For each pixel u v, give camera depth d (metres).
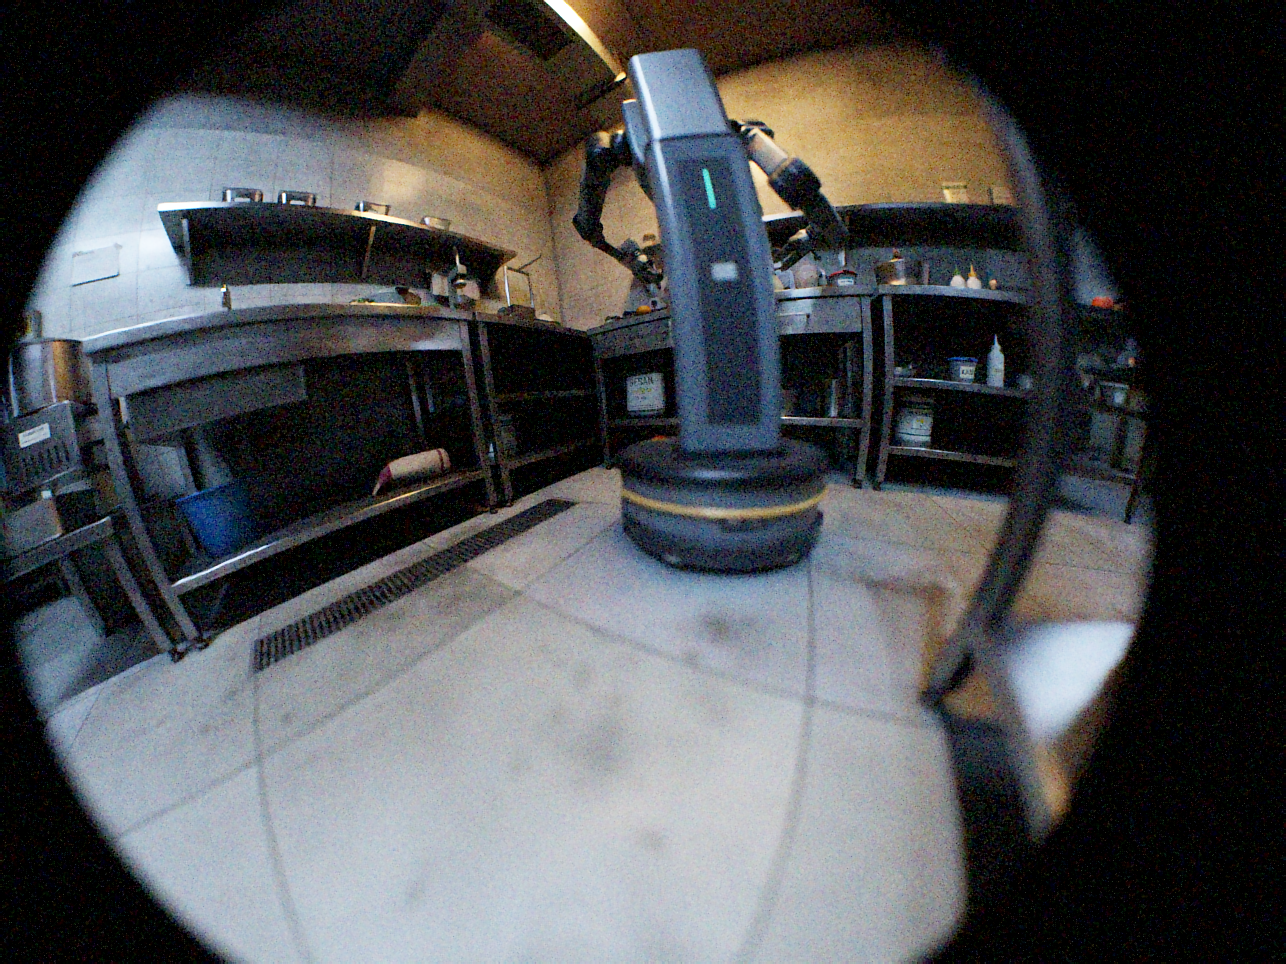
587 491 1.372
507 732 0.327
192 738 0.193
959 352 0.772
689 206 0.424
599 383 1.594
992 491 0.639
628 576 0.667
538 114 1.212
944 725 0.162
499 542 0.936
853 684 0.283
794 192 0.374
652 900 0.128
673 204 0.432
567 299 2.225
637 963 0.075
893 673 0.267
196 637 0.387
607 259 1.886
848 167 0.729
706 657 0.410
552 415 2.367
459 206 1.372
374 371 1.254
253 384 0.518
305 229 0.725
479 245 1.332
